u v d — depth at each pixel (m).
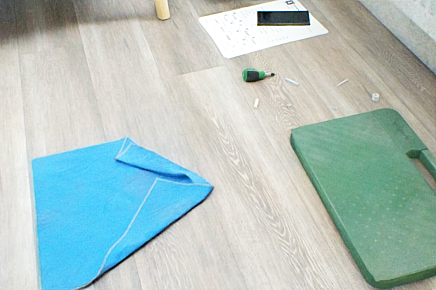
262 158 1.139
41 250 0.983
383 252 0.930
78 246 0.987
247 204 1.049
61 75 1.374
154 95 1.304
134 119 1.242
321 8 1.576
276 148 1.159
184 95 1.301
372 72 1.345
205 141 1.181
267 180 1.093
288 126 1.209
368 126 1.163
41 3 1.644
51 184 1.100
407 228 0.968
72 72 1.382
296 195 1.062
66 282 0.933
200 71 1.370
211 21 1.538
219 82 1.334
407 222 0.977
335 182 1.049
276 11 1.550
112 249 0.959
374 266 0.909
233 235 0.996
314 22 1.518
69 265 0.958
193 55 1.422
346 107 1.251
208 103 1.276
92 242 0.992
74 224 1.023
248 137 1.187
